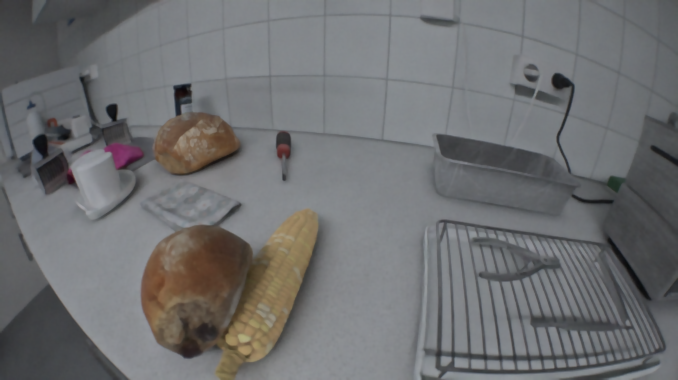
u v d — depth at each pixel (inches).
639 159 7.27
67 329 29.62
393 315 7.66
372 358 6.31
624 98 13.07
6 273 24.49
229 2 20.50
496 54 16.78
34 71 27.44
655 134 5.90
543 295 7.50
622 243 8.14
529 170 16.39
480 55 17.32
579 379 4.13
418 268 9.55
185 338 4.64
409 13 17.42
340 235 11.38
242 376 5.58
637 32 9.24
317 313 7.74
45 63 29.77
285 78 23.41
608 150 16.05
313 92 23.39
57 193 13.72
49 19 16.54
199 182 15.67
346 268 9.60
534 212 13.01
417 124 22.06
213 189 14.86
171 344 4.40
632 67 11.25
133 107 31.58
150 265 5.26
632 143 14.37
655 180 6.02
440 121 21.27
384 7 17.72
